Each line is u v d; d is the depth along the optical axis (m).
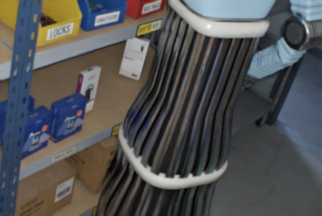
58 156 1.755
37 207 1.929
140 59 2.151
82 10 1.562
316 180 2.887
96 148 2.100
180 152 1.461
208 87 1.389
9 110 1.447
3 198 1.639
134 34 1.717
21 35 1.332
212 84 1.389
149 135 1.516
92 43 1.576
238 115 2.935
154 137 1.470
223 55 1.344
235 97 1.469
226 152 1.554
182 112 1.446
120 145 1.605
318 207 2.705
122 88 2.128
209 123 1.466
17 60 1.371
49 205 1.993
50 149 1.738
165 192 1.527
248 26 1.315
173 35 1.385
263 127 3.184
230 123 1.517
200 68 1.344
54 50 1.464
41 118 1.639
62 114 1.710
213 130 1.491
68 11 1.543
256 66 1.570
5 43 1.423
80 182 2.229
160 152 1.464
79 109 1.775
